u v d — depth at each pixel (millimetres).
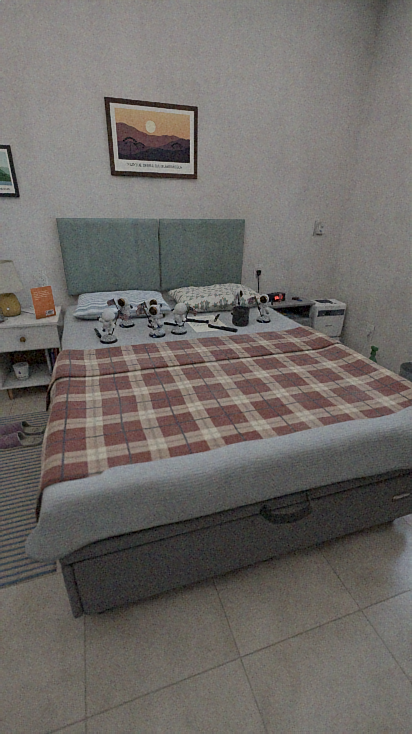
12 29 1870
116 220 2365
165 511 948
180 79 2197
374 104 2535
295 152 2611
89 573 971
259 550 1185
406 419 1183
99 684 980
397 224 2472
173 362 1565
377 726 912
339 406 1256
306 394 1334
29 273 2390
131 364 1536
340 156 2732
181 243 2566
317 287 3181
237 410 1220
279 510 1128
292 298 2823
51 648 1057
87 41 1984
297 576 1278
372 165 2618
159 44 2091
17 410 2252
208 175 2487
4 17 1842
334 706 947
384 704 953
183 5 2050
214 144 2414
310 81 2438
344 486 1184
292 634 1104
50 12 1888
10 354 2555
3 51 1894
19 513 1504
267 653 1056
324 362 1613
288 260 2972
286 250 2927
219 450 1013
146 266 2551
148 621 1130
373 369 1515
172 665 1024
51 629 1104
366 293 2831
